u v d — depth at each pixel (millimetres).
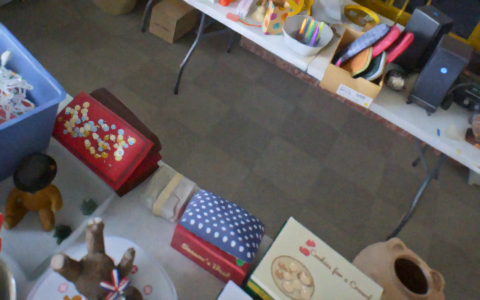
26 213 1088
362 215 2183
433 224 2239
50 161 1053
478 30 2261
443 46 1661
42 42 2678
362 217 2174
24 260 1005
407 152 2628
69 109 1230
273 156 2362
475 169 1648
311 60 1926
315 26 1940
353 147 2557
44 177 1010
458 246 2165
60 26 2842
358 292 1011
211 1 2133
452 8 2566
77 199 1154
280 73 2972
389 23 2382
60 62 2573
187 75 2737
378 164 2492
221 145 2341
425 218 2258
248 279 1087
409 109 1799
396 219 2211
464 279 2024
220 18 2072
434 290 1593
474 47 2300
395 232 2046
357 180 2360
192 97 2588
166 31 2943
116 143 1161
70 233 1054
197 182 2119
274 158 2352
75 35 2803
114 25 2983
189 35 3088
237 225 1039
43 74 1160
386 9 2464
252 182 2193
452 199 2406
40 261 1011
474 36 2282
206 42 3067
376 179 2397
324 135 2583
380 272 1604
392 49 1803
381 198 2298
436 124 1760
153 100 2495
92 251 902
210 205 1066
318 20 2076
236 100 2654
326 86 1774
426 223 2234
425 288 1739
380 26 1873
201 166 2201
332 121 2699
